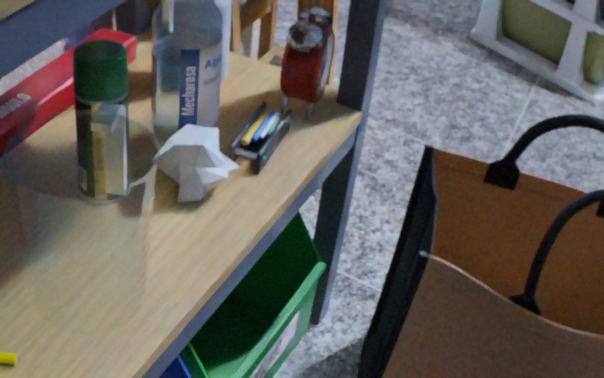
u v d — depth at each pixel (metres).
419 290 0.873
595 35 1.607
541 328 0.800
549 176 1.501
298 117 0.941
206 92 0.848
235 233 0.809
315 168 0.885
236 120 0.936
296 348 1.218
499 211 0.994
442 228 1.044
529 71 1.784
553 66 1.763
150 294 0.758
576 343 0.792
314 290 1.168
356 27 0.874
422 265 0.842
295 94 0.906
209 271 0.775
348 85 0.936
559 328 0.786
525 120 1.633
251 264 0.845
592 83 1.748
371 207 1.423
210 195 0.847
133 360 0.709
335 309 1.266
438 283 0.852
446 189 0.999
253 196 0.845
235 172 0.871
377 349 1.100
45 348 0.720
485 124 1.612
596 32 1.574
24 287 0.767
